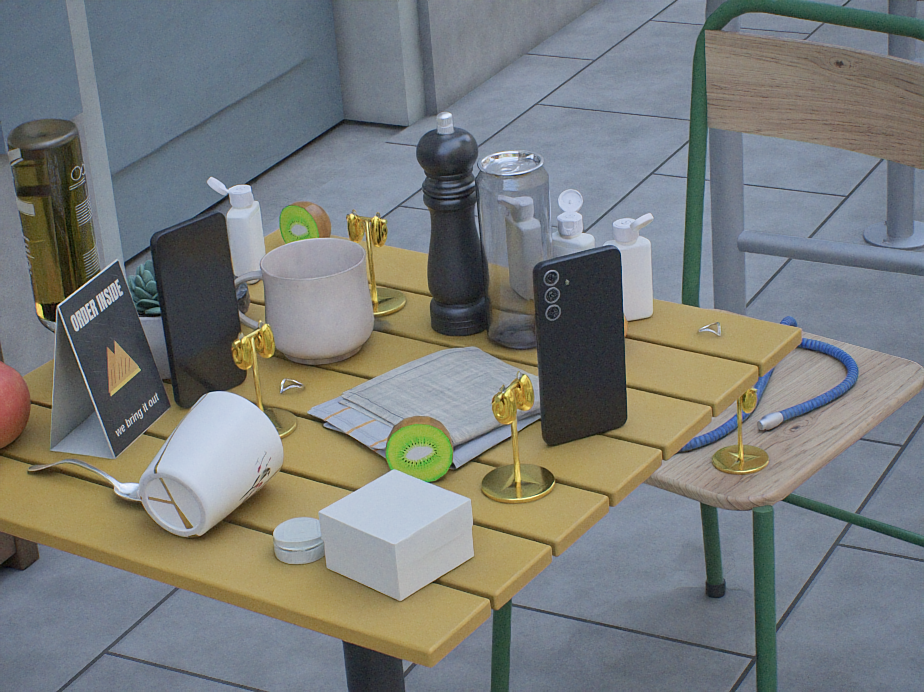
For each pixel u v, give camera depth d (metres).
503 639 2.602
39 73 3.545
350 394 1.952
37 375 2.062
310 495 1.818
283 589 1.689
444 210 2.020
